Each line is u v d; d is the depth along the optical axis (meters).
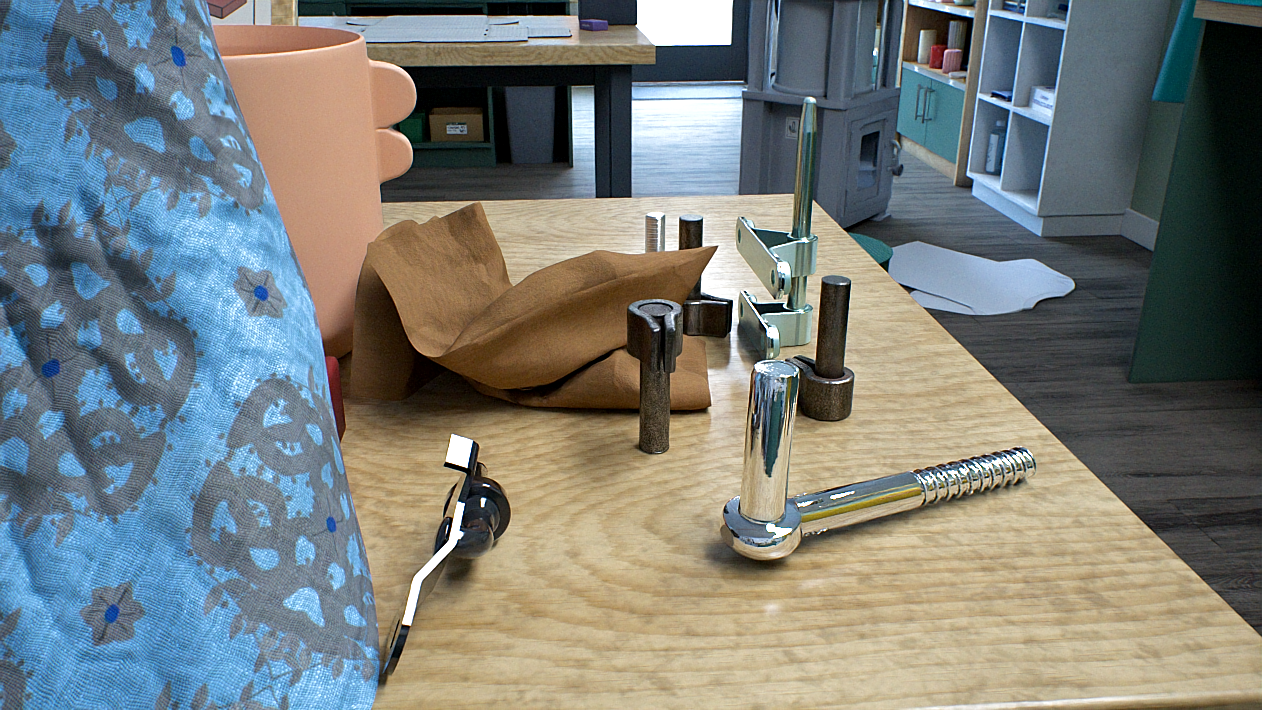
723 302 0.554
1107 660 0.317
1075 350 2.794
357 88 0.487
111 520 0.303
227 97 0.347
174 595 0.292
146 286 0.318
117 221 0.322
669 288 0.472
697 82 7.328
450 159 4.831
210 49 0.347
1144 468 2.197
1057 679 0.309
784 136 3.822
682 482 0.415
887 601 0.343
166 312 0.317
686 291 0.479
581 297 0.453
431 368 0.504
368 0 4.478
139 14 0.335
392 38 1.913
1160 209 3.587
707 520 0.389
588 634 0.327
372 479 0.417
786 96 3.680
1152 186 3.629
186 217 0.324
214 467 0.305
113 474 0.307
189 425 0.309
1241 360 2.597
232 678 0.286
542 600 0.343
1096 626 0.332
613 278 0.456
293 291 0.342
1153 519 2.011
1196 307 2.529
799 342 0.547
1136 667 0.314
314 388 0.334
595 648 0.321
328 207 0.479
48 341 0.317
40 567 0.298
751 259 0.543
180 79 0.334
